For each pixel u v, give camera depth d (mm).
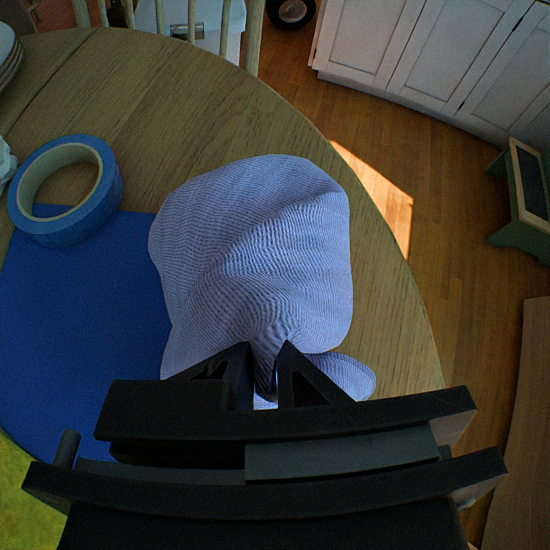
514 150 1055
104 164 247
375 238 274
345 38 1090
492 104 1111
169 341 156
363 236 274
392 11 918
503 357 1021
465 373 993
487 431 926
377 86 1249
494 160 1212
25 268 234
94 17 1499
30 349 213
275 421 65
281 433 63
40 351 214
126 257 245
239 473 63
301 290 140
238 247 144
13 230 248
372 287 259
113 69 321
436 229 1169
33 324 220
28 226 218
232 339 127
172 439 63
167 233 182
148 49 336
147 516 50
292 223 152
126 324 228
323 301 146
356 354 240
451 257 1135
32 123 289
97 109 299
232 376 91
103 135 288
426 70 1101
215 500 51
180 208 175
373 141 1284
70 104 300
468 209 1219
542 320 961
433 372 239
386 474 53
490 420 940
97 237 249
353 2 933
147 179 275
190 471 64
